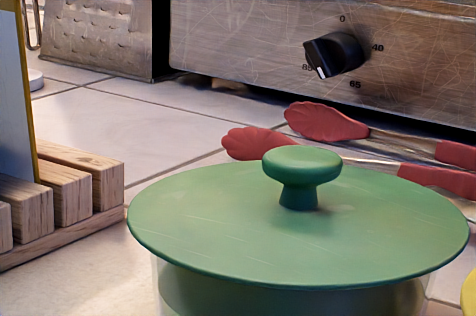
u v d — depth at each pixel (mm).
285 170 341
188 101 699
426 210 366
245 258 325
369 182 389
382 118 678
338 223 345
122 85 729
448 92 613
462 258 482
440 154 582
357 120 672
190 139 626
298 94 723
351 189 376
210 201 362
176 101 698
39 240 464
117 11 731
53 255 470
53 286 442
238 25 679
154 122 655
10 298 431
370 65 636
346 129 616
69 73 754
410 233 346
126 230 499
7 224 443
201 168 400
